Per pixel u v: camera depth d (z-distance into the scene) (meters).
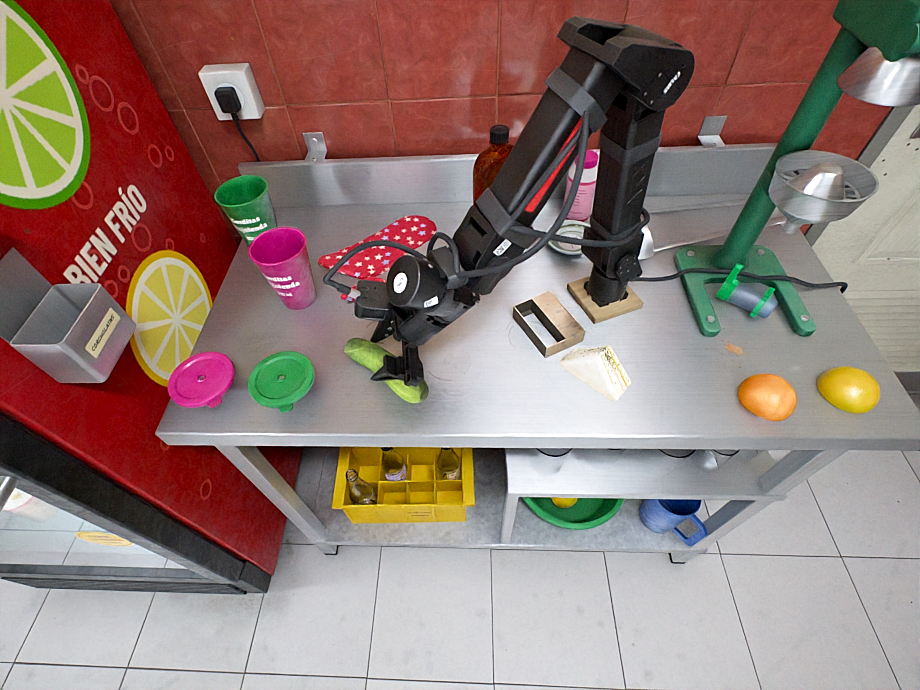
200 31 0.802
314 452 1.601
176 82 0.871
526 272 0.858
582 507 1.274
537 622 1.258
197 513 0.945
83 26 0.676
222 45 0.818
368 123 0.918
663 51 0.438
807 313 0.742
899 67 0.470
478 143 0.943
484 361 0.743
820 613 1.231
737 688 1.148
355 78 0.853
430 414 0.691
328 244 0.941
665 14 0.757
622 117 0.513
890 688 1.130
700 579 1.296
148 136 0.810
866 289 1.225
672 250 0.870
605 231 0.650
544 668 1.196
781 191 0.601
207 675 1.231
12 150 0.570
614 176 0.579
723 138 0.916
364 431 0.681
